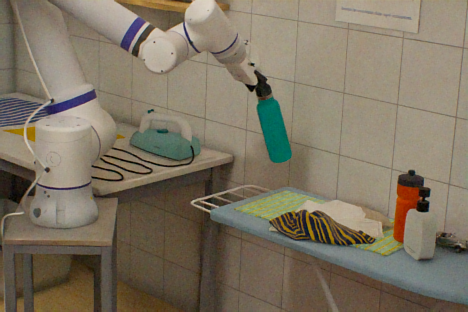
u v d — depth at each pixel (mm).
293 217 2639
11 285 2567
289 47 3049
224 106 3296
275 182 3191
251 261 3334
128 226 3779
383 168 2874
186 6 3088
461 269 2416
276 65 3100
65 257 3728
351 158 2952
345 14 2869
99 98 3768
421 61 2718
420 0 2681
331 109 2974
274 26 3077
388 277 2369
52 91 2744
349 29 2874
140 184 2995
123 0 3264
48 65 2724
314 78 3000
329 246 2540
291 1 3011
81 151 2611
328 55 2946
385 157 2862
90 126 2640
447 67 2662
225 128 3311
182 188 3519
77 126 2596
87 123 2635
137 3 3216
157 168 3104
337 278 3074
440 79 2684
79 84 2758
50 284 3715
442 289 2289
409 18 2716
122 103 3675
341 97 2939
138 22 2534
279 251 3232
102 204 2838
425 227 2430
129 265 3818
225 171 3347
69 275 3842
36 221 2641
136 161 3172
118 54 3642
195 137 3226
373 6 2794
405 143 2804
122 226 3806
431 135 2737
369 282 2986
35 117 3699
